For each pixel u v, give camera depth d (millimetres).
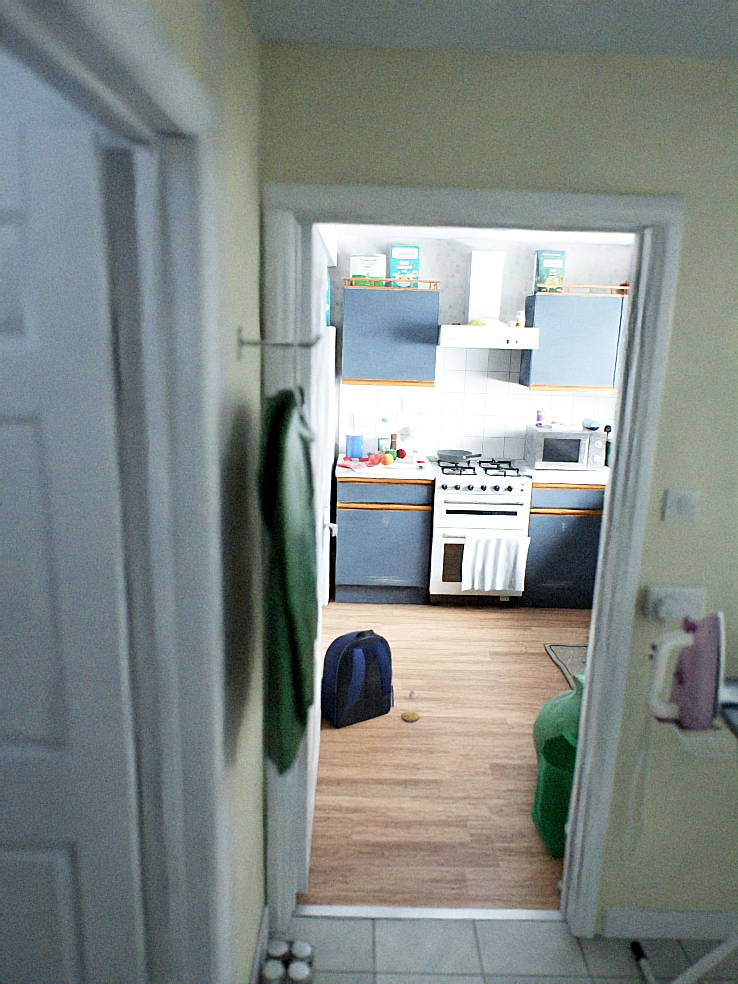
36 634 1122
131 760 1189
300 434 1373
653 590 1802
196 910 1293
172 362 1062
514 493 4331
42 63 699
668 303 1654
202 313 1052
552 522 4411
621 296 4345
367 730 3123
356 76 1552
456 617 4408
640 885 2052
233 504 1387
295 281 1702
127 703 1160
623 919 2062
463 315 4675
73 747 1167
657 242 1628
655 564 1822
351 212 1615
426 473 4311
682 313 1675
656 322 1665
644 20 1375
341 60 1544
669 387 1716
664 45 1487
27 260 992
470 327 4220
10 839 1208
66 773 1178
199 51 1019
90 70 748
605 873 2041
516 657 3882
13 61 1031
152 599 1150
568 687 3565
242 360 1442
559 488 4359
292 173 1597
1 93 1041
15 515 1076
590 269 4613
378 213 1617
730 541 1808
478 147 1587
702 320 1679
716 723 1930
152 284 1024
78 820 1199
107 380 1030
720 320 1679
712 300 1668
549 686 3569
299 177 1599
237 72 1304
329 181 1602
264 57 1542
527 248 4580
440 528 4374
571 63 1549
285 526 1212
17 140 952
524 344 4246
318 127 1575
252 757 1739
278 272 1633
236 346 1372
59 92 822
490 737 3098
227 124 1228
